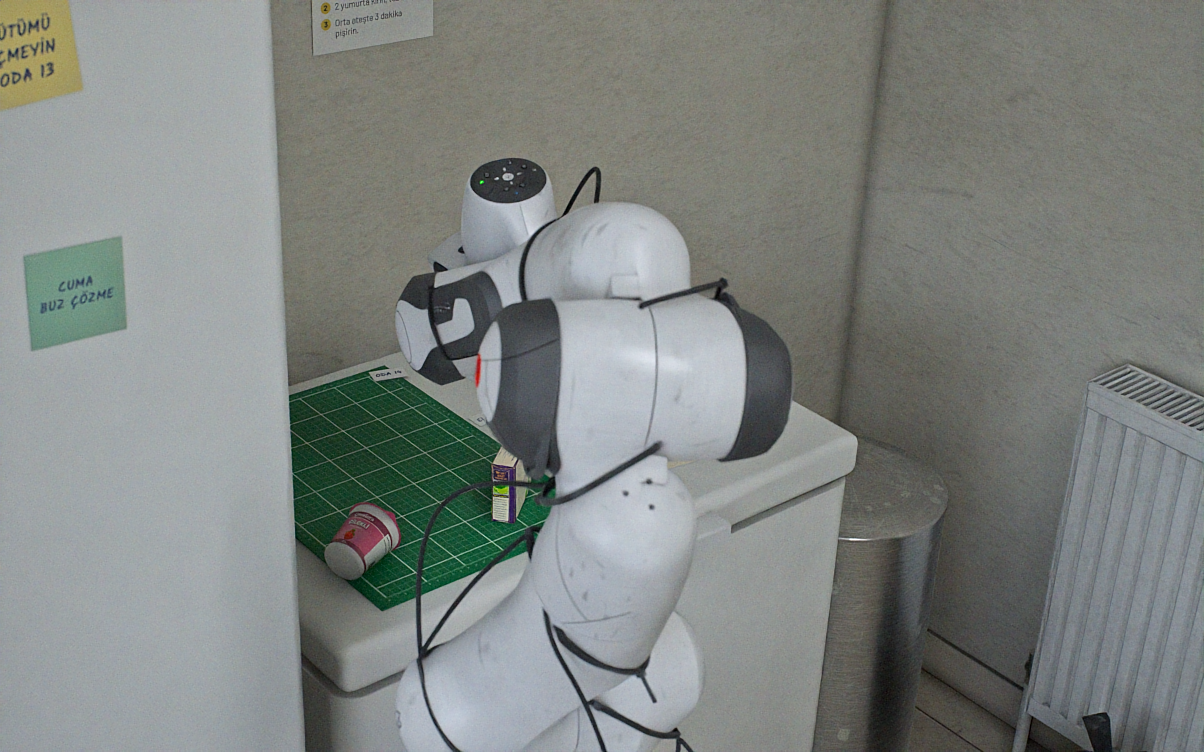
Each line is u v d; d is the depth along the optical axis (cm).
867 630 254.1
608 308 117.2
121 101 127.0
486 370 116.0
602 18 241.9
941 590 306.1
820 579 222.2
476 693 131.6
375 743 179.9
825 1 270.2
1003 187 271.6
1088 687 269.1
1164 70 244.1
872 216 294.8
